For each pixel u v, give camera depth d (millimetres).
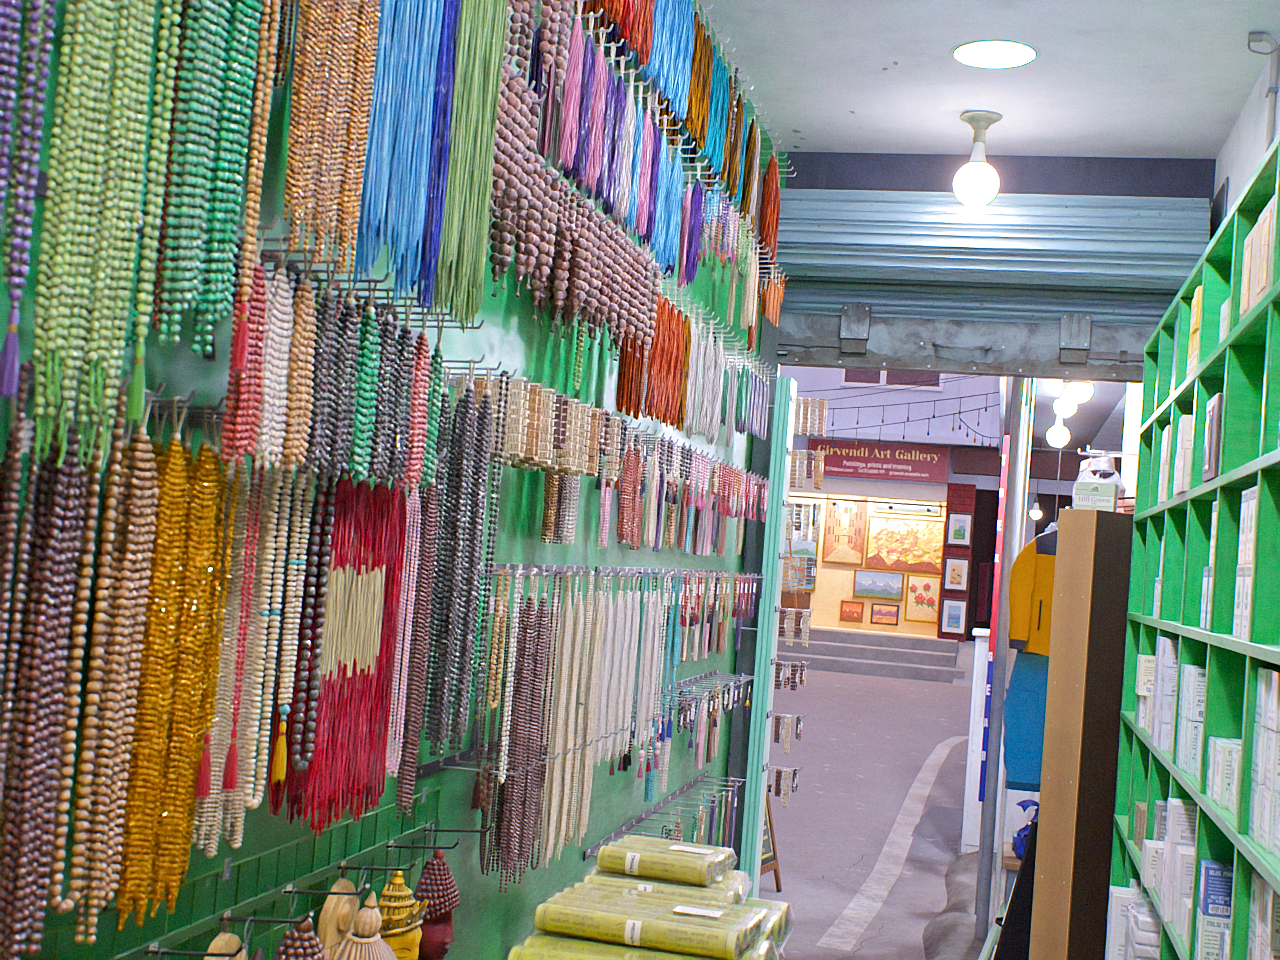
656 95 3074
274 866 1945
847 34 4194
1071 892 4442
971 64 4348
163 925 1689
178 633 1490
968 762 8649
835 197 5106
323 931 2030
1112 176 5182
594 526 3360
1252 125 4325
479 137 1968
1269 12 3799
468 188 1940
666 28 3148
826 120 5021
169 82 1296
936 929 6924
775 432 5127
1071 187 5210
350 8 1575
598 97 2712
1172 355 4062
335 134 1560
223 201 1405
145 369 1579
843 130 5120
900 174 5344
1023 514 6824
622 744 3224
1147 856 3395
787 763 10916
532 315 2829
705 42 3537
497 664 2607
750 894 5056
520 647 2504
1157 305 5092
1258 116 4223
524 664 2498
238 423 1486
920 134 5096
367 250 1664
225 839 1705
